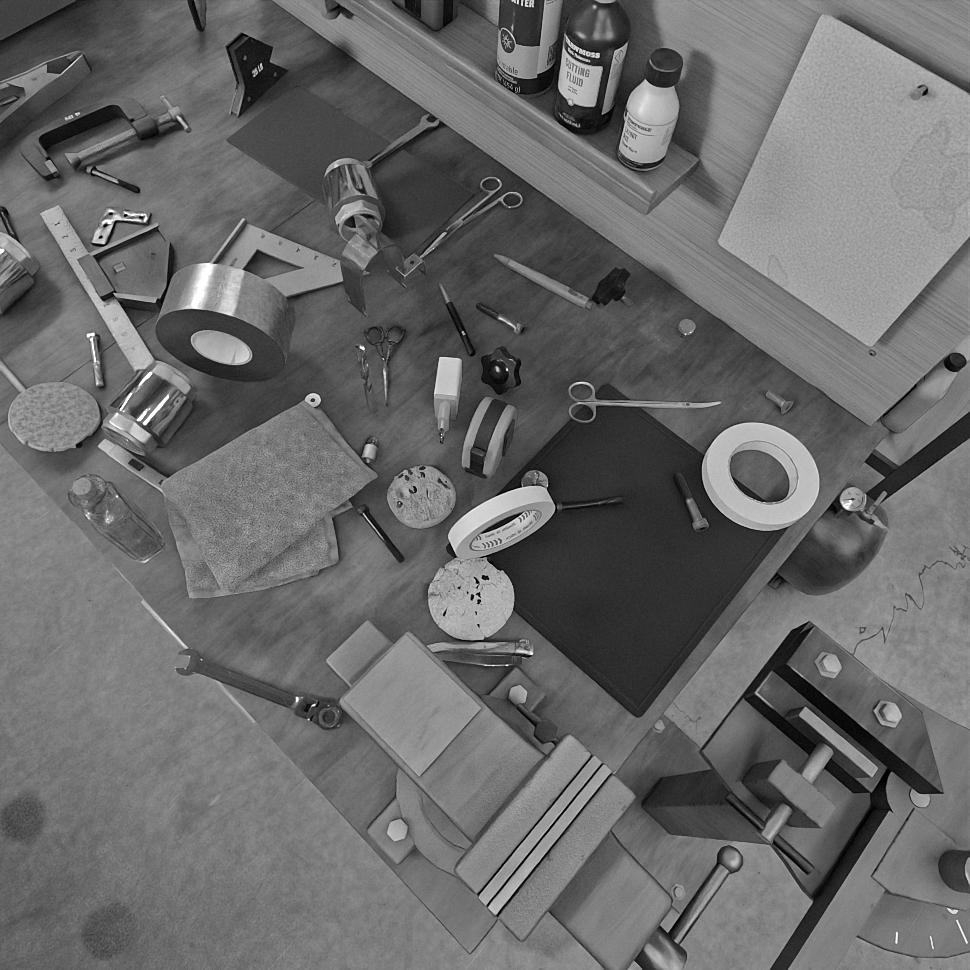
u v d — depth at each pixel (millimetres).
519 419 870
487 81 804
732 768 727
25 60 1078
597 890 561
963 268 670
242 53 995
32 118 1029
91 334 878
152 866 1462
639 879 572
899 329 760
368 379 798
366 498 822
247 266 944
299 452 807
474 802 564
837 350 836
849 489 1468
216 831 1491
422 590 783
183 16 1129
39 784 1514
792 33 634
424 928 1437
